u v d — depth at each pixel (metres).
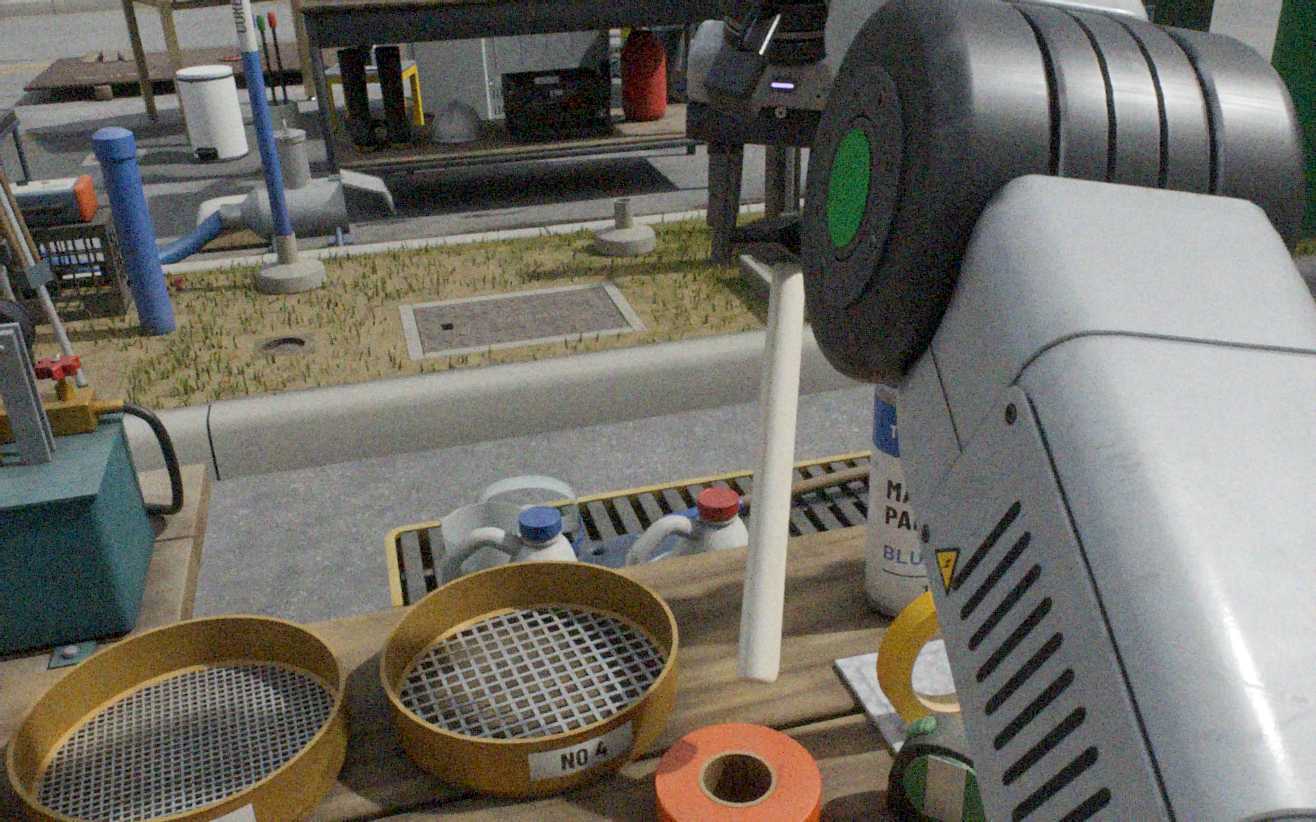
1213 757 0.172
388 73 4.890
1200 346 0.226
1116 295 0.231
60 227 3.324
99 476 1.186
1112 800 0.185
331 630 0.903
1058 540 0.207
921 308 0.264
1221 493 0.203
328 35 4.444
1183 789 0.173
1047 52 0.264
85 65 8.028
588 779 0.742
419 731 0.735
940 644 0.857
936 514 0.256
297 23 7.017
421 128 5.253
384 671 0.775
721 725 0.747
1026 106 0.255
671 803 0.687
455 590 0.869
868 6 0.334
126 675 0.823
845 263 0.296
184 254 4.116
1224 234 0.251
